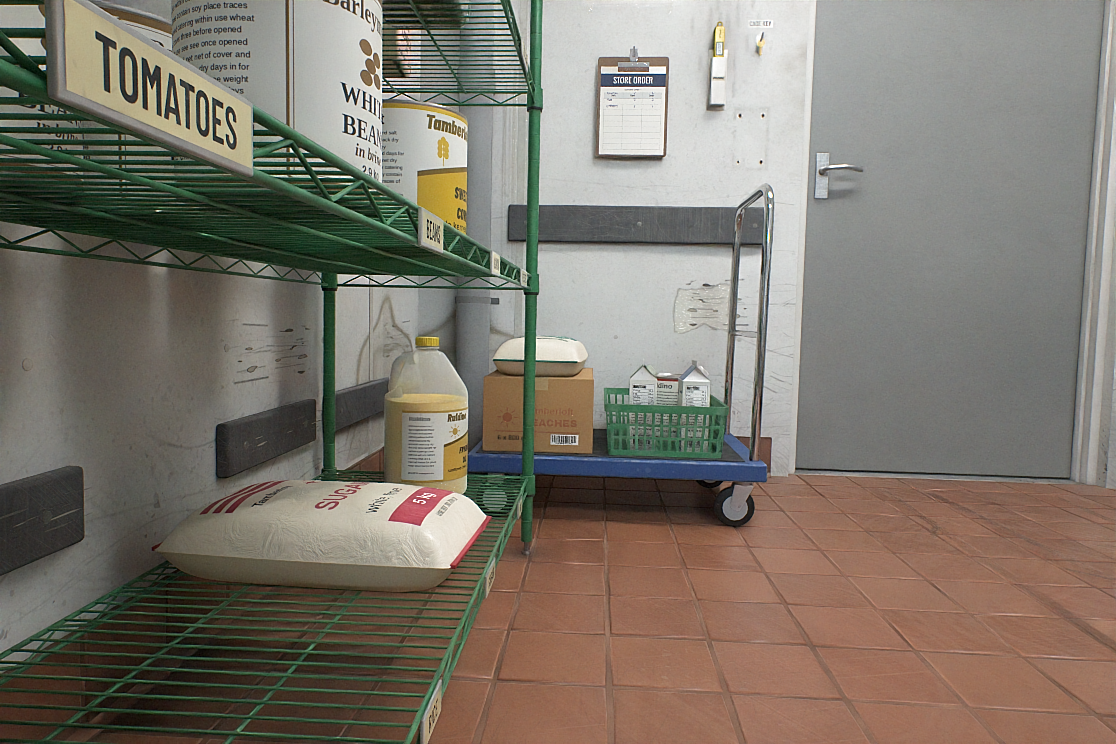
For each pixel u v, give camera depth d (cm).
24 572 77.4
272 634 113.4
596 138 230.8
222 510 90.8
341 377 170.0
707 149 230.8
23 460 76.8
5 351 74.1
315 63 52.2
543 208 233.1
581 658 107.3
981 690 101.1
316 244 88.7
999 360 239.8
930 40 234.8
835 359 243.1
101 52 20.0
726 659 108.3
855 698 98.2
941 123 236.2
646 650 110.6
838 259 241.0
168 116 23.1
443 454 128.8
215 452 114.9
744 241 229.8
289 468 142.6
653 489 214.0
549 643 112.0
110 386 90.0
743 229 229.6
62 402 82.1
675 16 228.8
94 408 87.2
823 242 240.9
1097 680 104.8
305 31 51.7
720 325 234.1
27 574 77.8
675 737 87.9
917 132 236.9
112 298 89.9
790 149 229.2
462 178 94.3
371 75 56.7
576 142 233.2
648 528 174.3
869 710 95.2
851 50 236.5
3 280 73.7
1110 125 227.9
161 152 38.8
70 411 83.3
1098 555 162.1
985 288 238.7
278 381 136.7
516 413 179.3
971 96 235.1
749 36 227.8
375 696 95.7
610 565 148.3
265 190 50.5
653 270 234.3
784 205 230.4
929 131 236.6
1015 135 235.1
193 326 107.8
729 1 227.5
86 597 86.8
